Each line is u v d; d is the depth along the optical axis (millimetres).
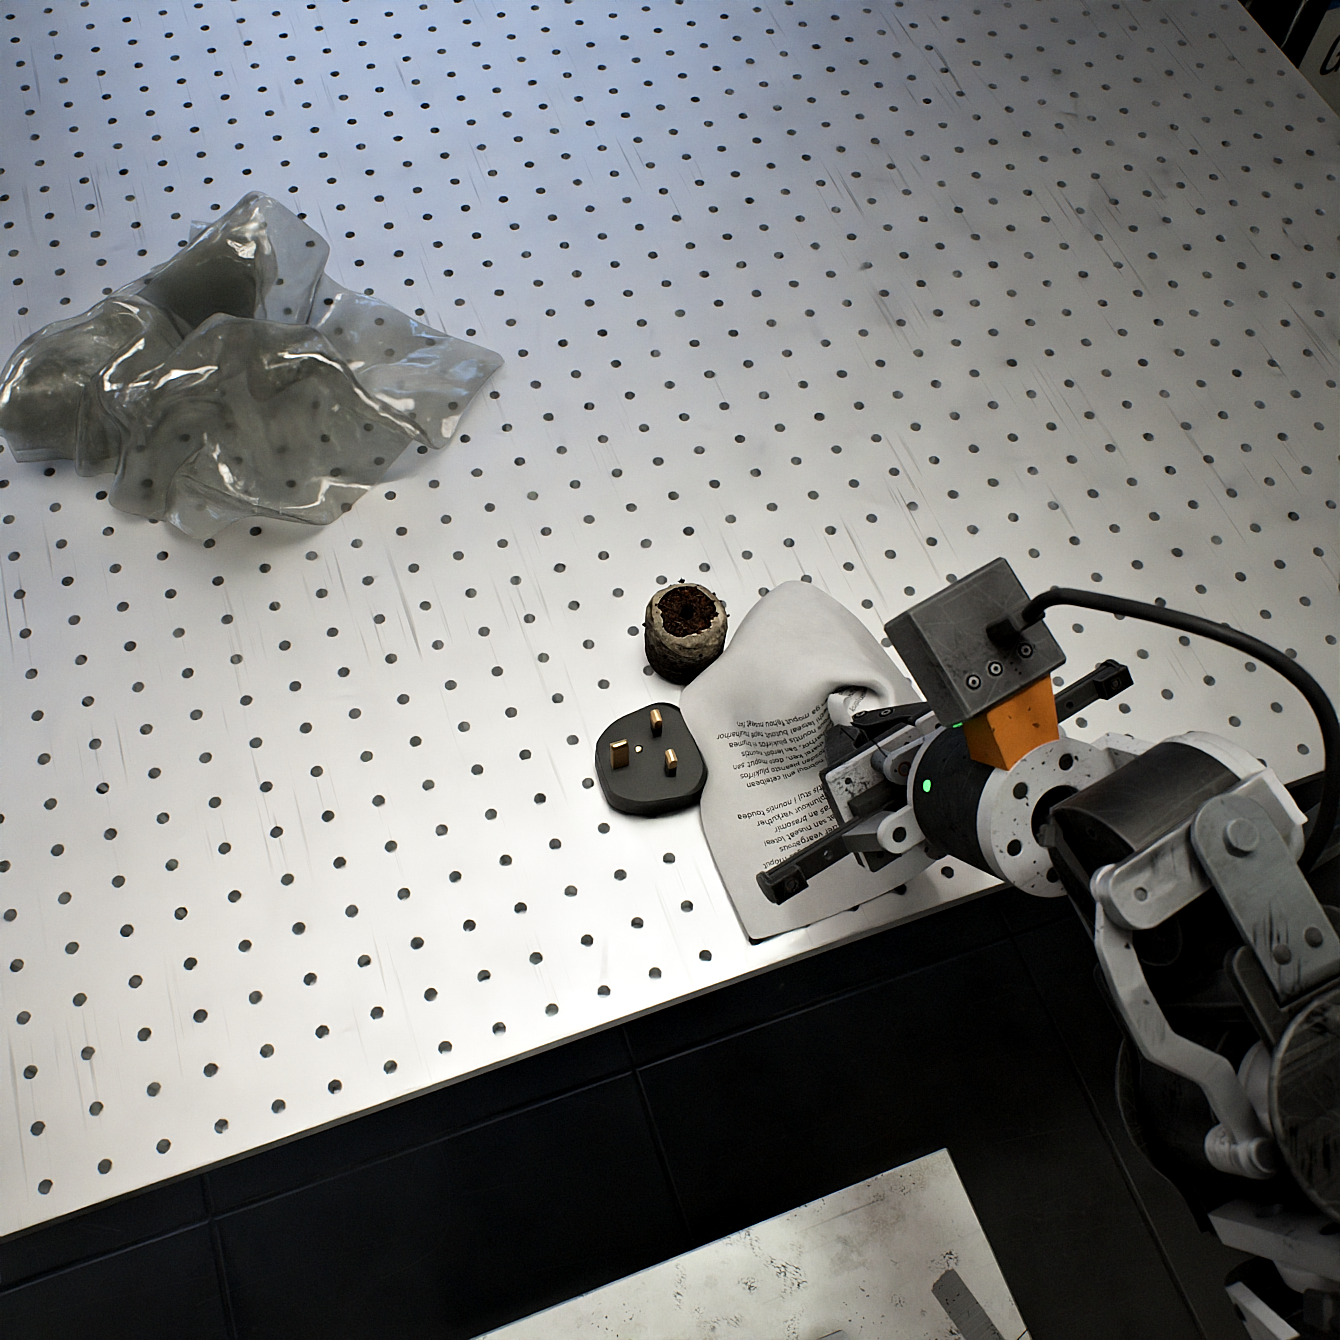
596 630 658
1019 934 1401
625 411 724
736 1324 799
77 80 842
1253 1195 391
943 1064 1335
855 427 723
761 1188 1275
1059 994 1372
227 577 667
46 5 876
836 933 586
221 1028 560
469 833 605
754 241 788
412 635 654
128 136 818
